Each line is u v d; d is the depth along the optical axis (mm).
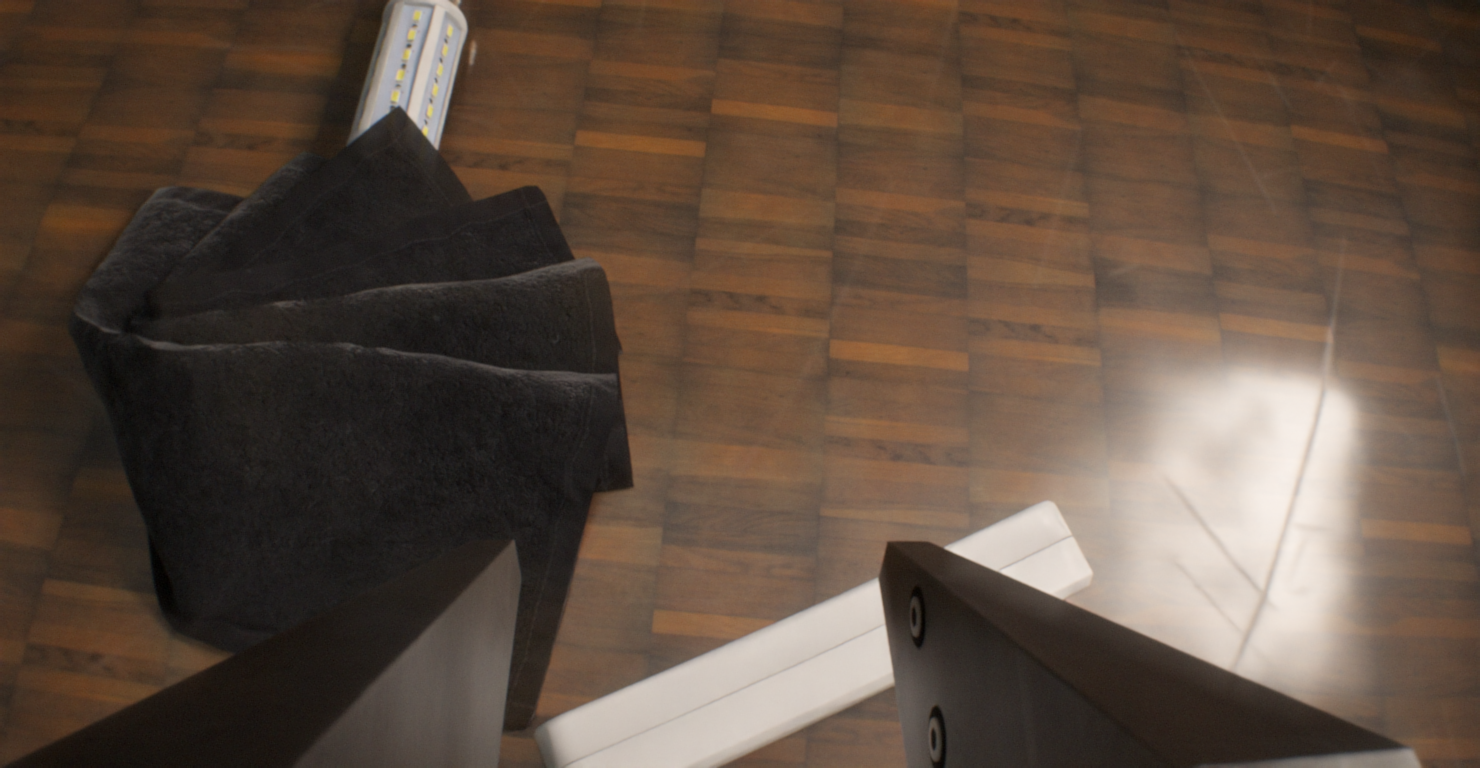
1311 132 471
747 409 390
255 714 71
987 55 472
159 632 339
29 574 343
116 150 418
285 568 346
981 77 466
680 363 396
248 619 340
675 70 454
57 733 322
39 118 422
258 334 335
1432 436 408
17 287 388
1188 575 376
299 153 423
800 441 387
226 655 338
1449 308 436
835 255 421
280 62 442
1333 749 65
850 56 465
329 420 335
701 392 392
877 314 411
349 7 457
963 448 390
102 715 326
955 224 431
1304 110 477
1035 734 89
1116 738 72
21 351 377
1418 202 460
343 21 454
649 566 363
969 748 110
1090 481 389
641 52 457
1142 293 425
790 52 463
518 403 351
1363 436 405
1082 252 431
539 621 348
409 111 395
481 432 353
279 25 451
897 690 147
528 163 428
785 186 433
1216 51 487
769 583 364
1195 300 426
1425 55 503
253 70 439
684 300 407
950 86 462
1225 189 452
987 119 456
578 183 426
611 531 368
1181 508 387
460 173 424
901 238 426
